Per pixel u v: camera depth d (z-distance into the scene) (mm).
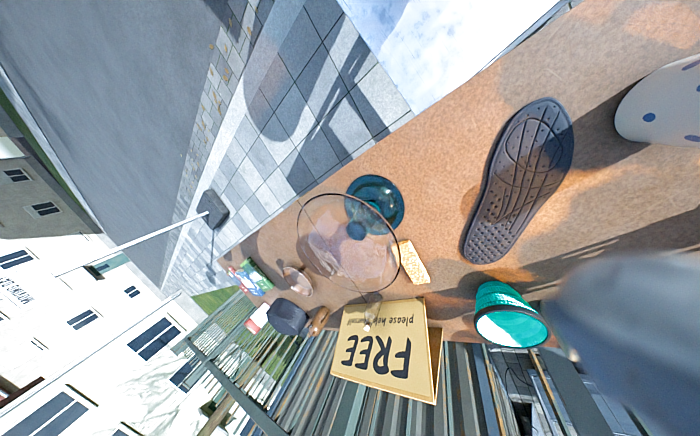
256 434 1514
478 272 315
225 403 3380
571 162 193
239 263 810
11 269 1070
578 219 217
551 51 165
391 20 308
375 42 333
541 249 253
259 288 825
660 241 192
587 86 165
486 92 200
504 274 296
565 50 161
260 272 723
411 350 344
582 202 208
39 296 1120
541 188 215
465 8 264
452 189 268
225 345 1307
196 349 1534
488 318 308
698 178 159
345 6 325
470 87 205
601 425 717
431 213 301
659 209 181
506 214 245
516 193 229
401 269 391
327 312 616
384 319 434
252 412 636
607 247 217
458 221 287
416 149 264
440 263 341
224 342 1323
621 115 157
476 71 294
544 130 189
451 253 320
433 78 323
